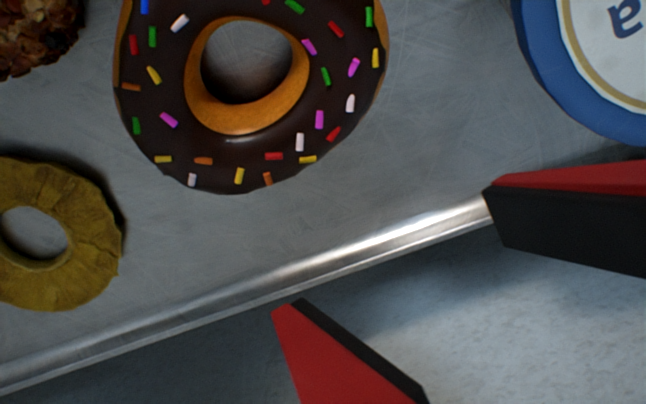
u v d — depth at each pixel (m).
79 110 0.260
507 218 0.081
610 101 0.183
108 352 0.309
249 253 0.300
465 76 0.263
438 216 0.295
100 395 0.422
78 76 0.253
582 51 0.174
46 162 0.268
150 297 0.308
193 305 0.310
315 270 0.300
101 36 0.246
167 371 0.417
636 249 0.061
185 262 0.300
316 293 0.426
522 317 0.344
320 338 0.062
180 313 0.310
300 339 0.064
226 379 0.390
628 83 0.180
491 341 0.338
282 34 0.228
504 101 0.270
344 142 0.275
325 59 0.219
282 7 0.204
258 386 0.375
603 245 0.066
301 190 0.285
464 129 0.275
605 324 0.320
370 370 0.051
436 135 0.276
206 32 0.220
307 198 0.287
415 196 0.290
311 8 0.204
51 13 0.223
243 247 0.298
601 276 0.346
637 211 0.059
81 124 0.263
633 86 0.181
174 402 0.390
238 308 0.300
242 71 0.256
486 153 0.282
